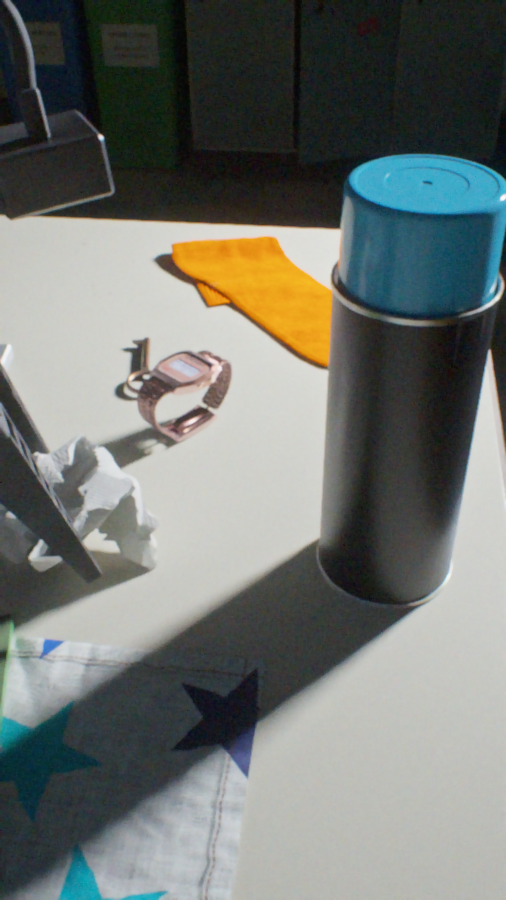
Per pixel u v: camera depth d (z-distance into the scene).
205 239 0.727
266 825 0.343
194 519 0.480
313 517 0.479
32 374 0.594
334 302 0.356
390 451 0.370
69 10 2.631
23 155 0.319
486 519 0.476
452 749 0.367
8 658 0.402
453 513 0.405
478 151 2.651
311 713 0.382
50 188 0.328
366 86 2.539
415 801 0.349
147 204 2.684
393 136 2.657
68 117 0.348
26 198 0.327
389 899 0.320
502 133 3.043
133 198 2.722
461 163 0.346
